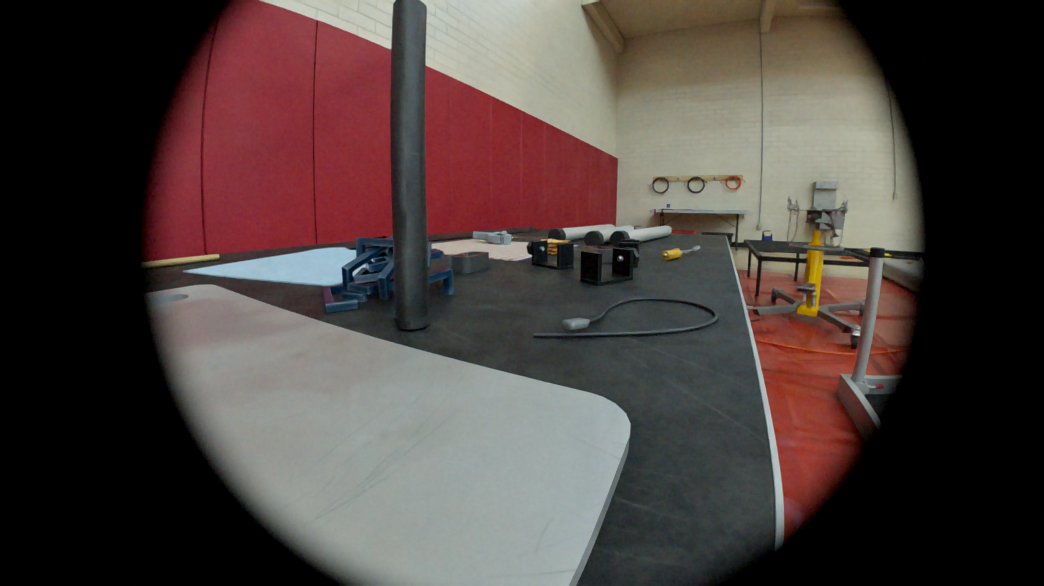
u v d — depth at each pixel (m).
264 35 1.632
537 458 0.140
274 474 0.118
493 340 0.300
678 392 0.211
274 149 1.771
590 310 0.391
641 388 0.218
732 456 0.148
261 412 0.160
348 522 0.102
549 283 0.534
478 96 3.319
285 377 0.200
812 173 5.930
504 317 0.364
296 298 0.425
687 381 0.225
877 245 5.448
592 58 6.201
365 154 2.295
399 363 0.230
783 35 5.875
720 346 0.283
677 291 0.483
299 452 0.134
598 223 6.780
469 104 3.210
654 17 6.407
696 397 0.204
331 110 2.049
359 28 2.208
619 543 0.107
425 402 0.183
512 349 0.281
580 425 0.164
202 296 0.375
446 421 0.166
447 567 0.089
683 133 7.032
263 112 1.696
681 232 6.665
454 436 0.154
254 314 0.321
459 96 3.082
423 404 0.181
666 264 0.727
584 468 0.134
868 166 5.414
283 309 0.343
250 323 0.294
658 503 0.124
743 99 6.396
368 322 0.342
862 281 3.265
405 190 0.304
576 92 5.607
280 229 1.835
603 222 7.062
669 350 0.278
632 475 0.141
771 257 2.706
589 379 0.231
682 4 5.868
